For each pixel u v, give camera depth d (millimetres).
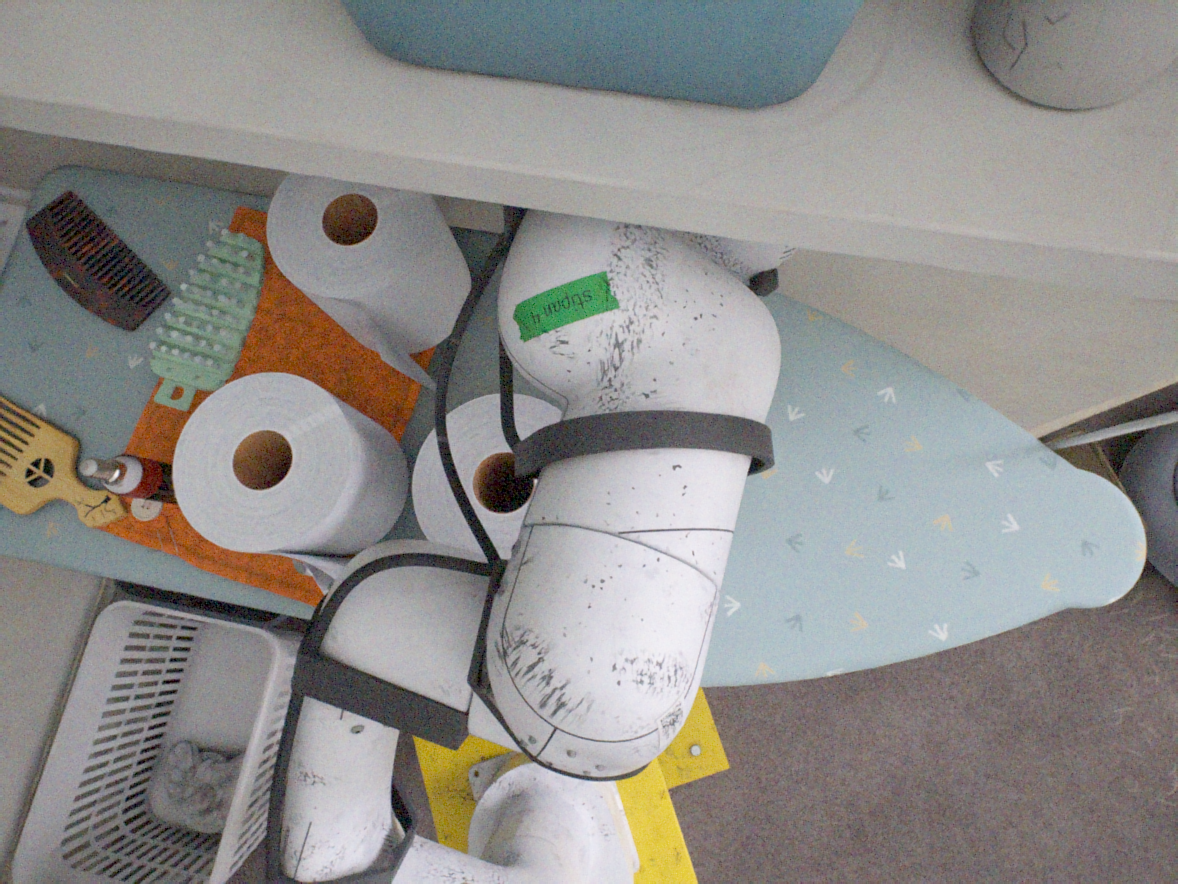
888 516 509
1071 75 176
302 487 419
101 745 1190
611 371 246
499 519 412
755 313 266
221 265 567
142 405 565
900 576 500
